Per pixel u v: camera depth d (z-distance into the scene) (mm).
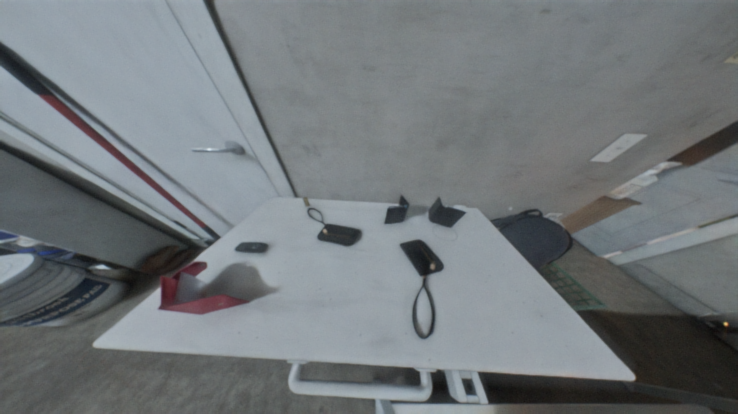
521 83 389
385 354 245
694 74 362
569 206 723
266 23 332
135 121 510
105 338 246
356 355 243
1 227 611
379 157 570
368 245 435
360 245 434
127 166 595
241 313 283
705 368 779
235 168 642
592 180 604
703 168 976
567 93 400
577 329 286
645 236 1140
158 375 676
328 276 352
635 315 976
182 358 724
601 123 450
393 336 265
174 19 334
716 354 828
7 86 448
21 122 531
